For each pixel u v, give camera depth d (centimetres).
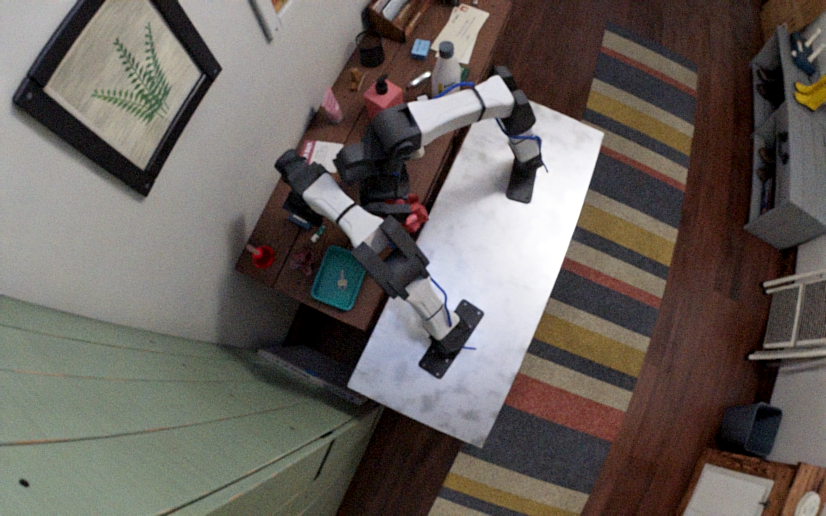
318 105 133.4
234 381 91.3
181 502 31.5
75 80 49.2
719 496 135.6
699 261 194.6
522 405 183.6
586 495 169.7
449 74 116.7
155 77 65.7
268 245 123.2
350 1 121.8
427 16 141.8
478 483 175.4
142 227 78.9
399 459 180.8
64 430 29.6
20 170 45.6
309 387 132.0
